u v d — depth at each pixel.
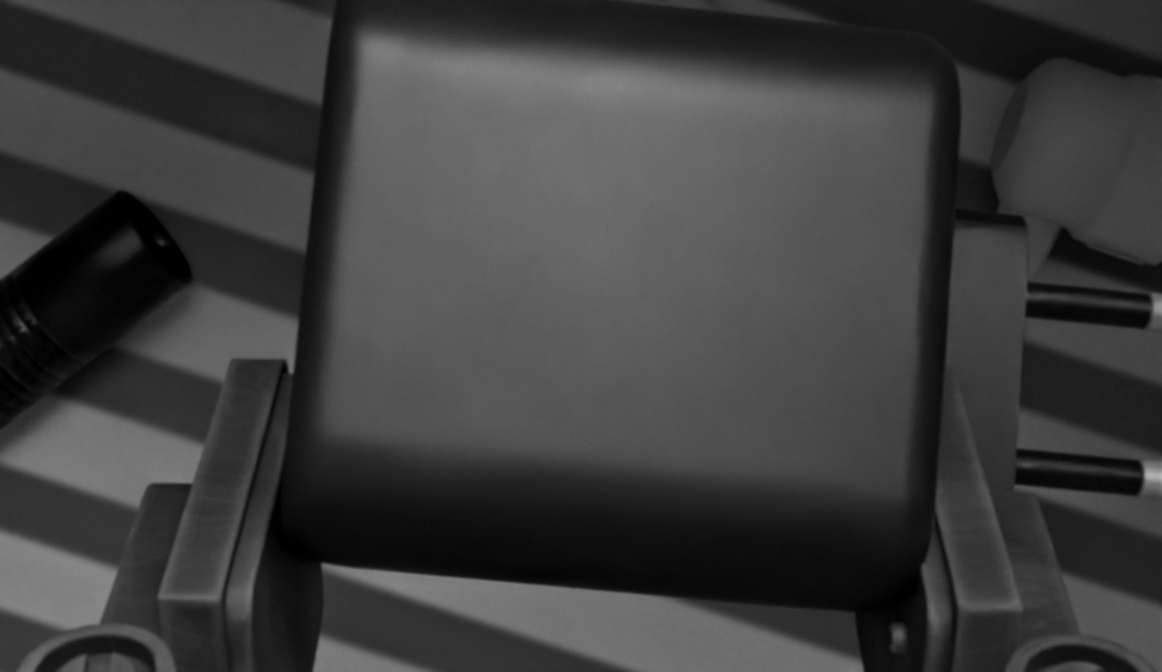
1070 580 0.450
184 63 0.440
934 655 0.165
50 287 0.422
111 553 0.453
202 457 0.179
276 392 0.190
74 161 0.443
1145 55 0.437
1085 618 0.450
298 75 0.440
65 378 0.433
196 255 0.445
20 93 0.442
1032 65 0.437
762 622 0.452
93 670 0.160
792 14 0.437
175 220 0.444
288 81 0.441
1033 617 0.173
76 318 0.422
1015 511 0.186
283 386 0.192
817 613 0.451
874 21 0.437
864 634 0.201
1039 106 0.408
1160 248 0.412
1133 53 0.437
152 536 0.183
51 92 0.442
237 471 0.177
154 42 0.440
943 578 0.166
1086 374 0.444
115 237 0.420
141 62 0.441
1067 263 0.442
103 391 0.449
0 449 0.451
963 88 0.438
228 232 0.444
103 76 0.441
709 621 0.452
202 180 0.443
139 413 0.449
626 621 0.452
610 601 0.452
